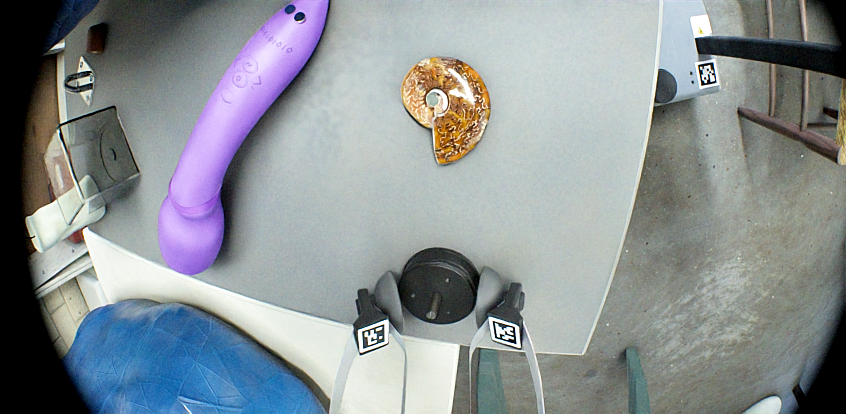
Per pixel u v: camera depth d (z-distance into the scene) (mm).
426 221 244
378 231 252
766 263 941
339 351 340
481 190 232
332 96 226
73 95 268
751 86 787
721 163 877
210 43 226
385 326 198
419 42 208
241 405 267
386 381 345
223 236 279
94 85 257
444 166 230
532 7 192
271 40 181
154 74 241
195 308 341
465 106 203
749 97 798
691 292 1020
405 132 227
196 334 297
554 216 230
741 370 1104
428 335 276
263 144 244
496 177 228
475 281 241
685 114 857
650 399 1201
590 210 225
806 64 309
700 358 1104
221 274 295
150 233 300
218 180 206
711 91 687
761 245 926
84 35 241
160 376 236
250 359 315
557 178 222
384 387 349
